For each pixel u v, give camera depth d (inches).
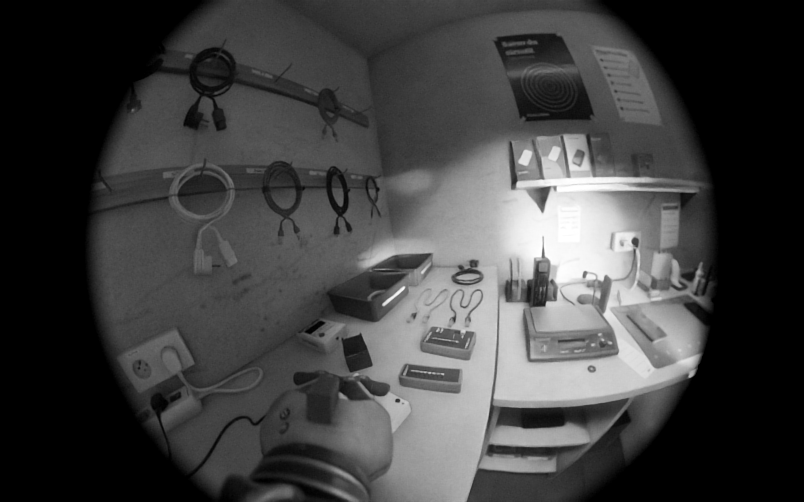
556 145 19.04
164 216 7.40
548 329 14.65
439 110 28.89
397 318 19.70
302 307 19.63
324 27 18.99
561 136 19.03
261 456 4.60
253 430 6.13
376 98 33.26
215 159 10.98
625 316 12.50
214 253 11.49
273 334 15.83
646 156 11.41
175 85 5.22
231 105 11.07
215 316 10.90
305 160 20.55
